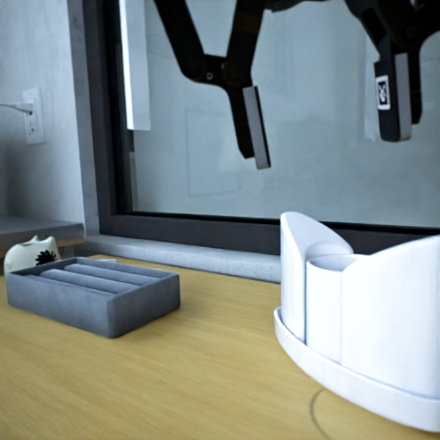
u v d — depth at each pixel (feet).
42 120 2.588
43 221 2.025
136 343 0.830
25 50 2.612
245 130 0.574
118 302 0.852
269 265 1.619
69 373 0.711
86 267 1.182
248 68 0.533
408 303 0.523
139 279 1.038
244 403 0.605
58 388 0.662
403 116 0.552
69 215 2.565
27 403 0.621
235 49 0.526
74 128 2.404
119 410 0.596
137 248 2.096
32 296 1.005
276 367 0.713
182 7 0.512
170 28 0.520
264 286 1.215
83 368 0.728
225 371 0.704
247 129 0.574
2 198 3.097
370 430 0.535
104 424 0.563
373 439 0.517
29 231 1.703
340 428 0.541
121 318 0.862
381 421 0.553
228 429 0.545
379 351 0.559
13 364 0.751
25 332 0.905
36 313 1.008
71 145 2.447
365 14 0.566
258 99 0.548
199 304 1.065
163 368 0.720
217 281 1.285
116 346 0.818
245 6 0.496
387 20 0.512
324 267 0.737
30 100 2.617
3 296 1.184
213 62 0.547
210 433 0.538
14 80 2.748
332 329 0.631
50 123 2.553
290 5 0.552
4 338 0.874
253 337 0.844
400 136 0.562
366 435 0.525
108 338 0.859
